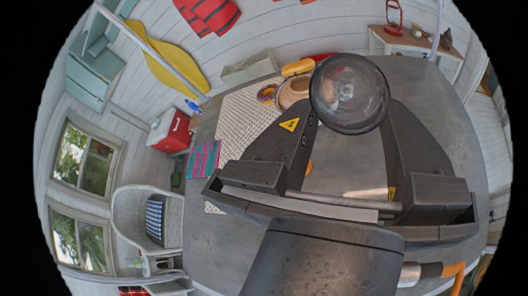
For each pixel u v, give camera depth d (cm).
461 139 18.7
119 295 49.0
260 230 37.9
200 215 47.7
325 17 57.0
